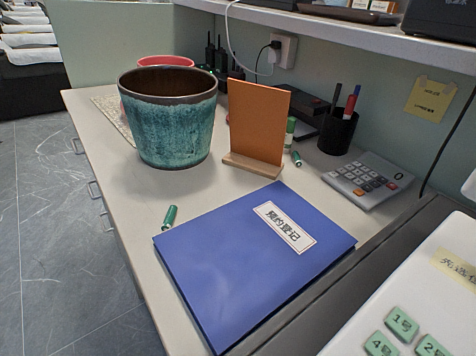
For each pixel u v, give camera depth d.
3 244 1.223
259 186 0.525
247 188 0.517
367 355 0.175
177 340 0.291
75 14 0.790
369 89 0.621
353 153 0.664
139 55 0.952
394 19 0.520
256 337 0.209
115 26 0.865
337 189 0.527
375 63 0.592
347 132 0.606
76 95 0.836
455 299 0.196
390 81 0.577
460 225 0.262
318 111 0.670
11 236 1.262
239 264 0.356
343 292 0.246
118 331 0.961
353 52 0.626
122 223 0.421
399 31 0.442
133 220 0.428
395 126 0.597
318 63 0.716
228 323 0.294
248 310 0.307
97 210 1.439
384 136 0.625
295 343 0.208
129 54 0.931
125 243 0.390
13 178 1.603
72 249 1.228
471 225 0.263
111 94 0.864
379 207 0.500
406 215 0.341
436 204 0.365
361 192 0.505
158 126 0.467
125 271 1.156
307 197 0.508
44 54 2.098
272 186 0.502
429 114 0.532
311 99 0.711
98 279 1.117
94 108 0.766
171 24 0.965
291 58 0.767
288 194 0.486
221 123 0.748
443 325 0.182
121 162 0.557
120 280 1.121
